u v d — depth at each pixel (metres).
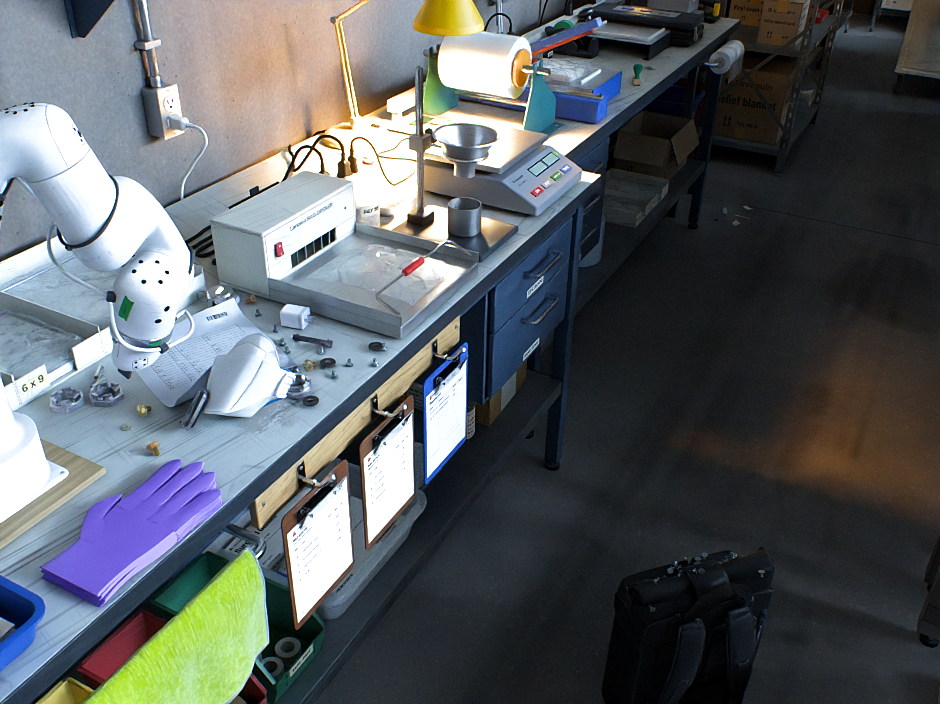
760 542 2.420
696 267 3.768
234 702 1.543
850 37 7.163
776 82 4.537
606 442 2.771
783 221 4.173
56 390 1.406
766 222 4.160
